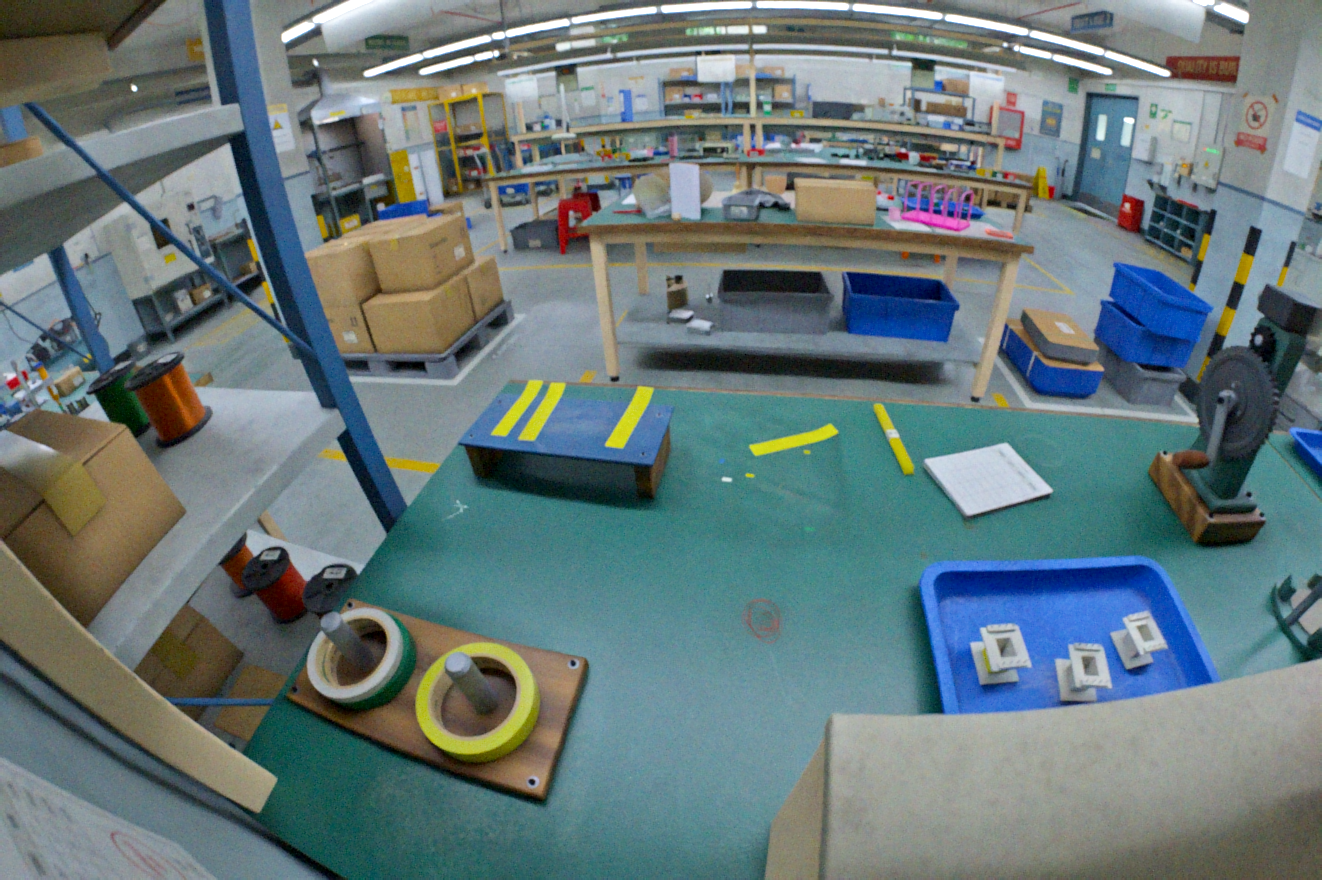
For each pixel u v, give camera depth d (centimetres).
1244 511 39.1
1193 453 40.2
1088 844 10.4
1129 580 39.6
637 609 46.5
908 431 66.7
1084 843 10.5
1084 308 292.3
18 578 13.0
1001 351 239.8
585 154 493.9
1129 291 187.6
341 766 32.1
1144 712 13.8
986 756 14.6
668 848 28.2
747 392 77.6
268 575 65.8
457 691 37.9
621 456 56.6
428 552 53.4
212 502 39.1
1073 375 190.4
